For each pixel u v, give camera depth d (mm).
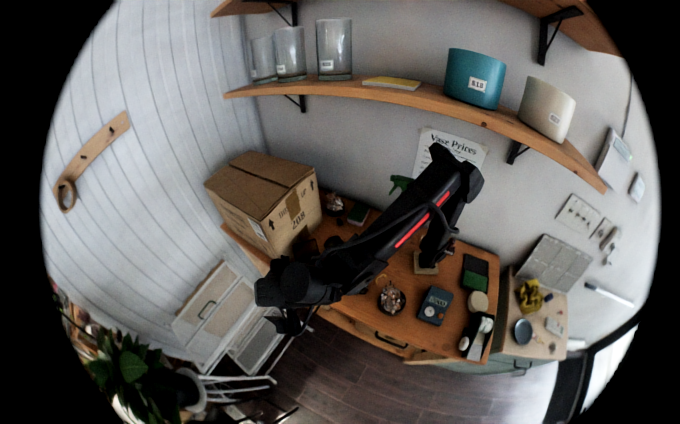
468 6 217
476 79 218
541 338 346
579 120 203
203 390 347
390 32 362
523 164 392
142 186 412
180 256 630
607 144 142
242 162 631
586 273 352
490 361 479
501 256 618
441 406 702
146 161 401
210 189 533
